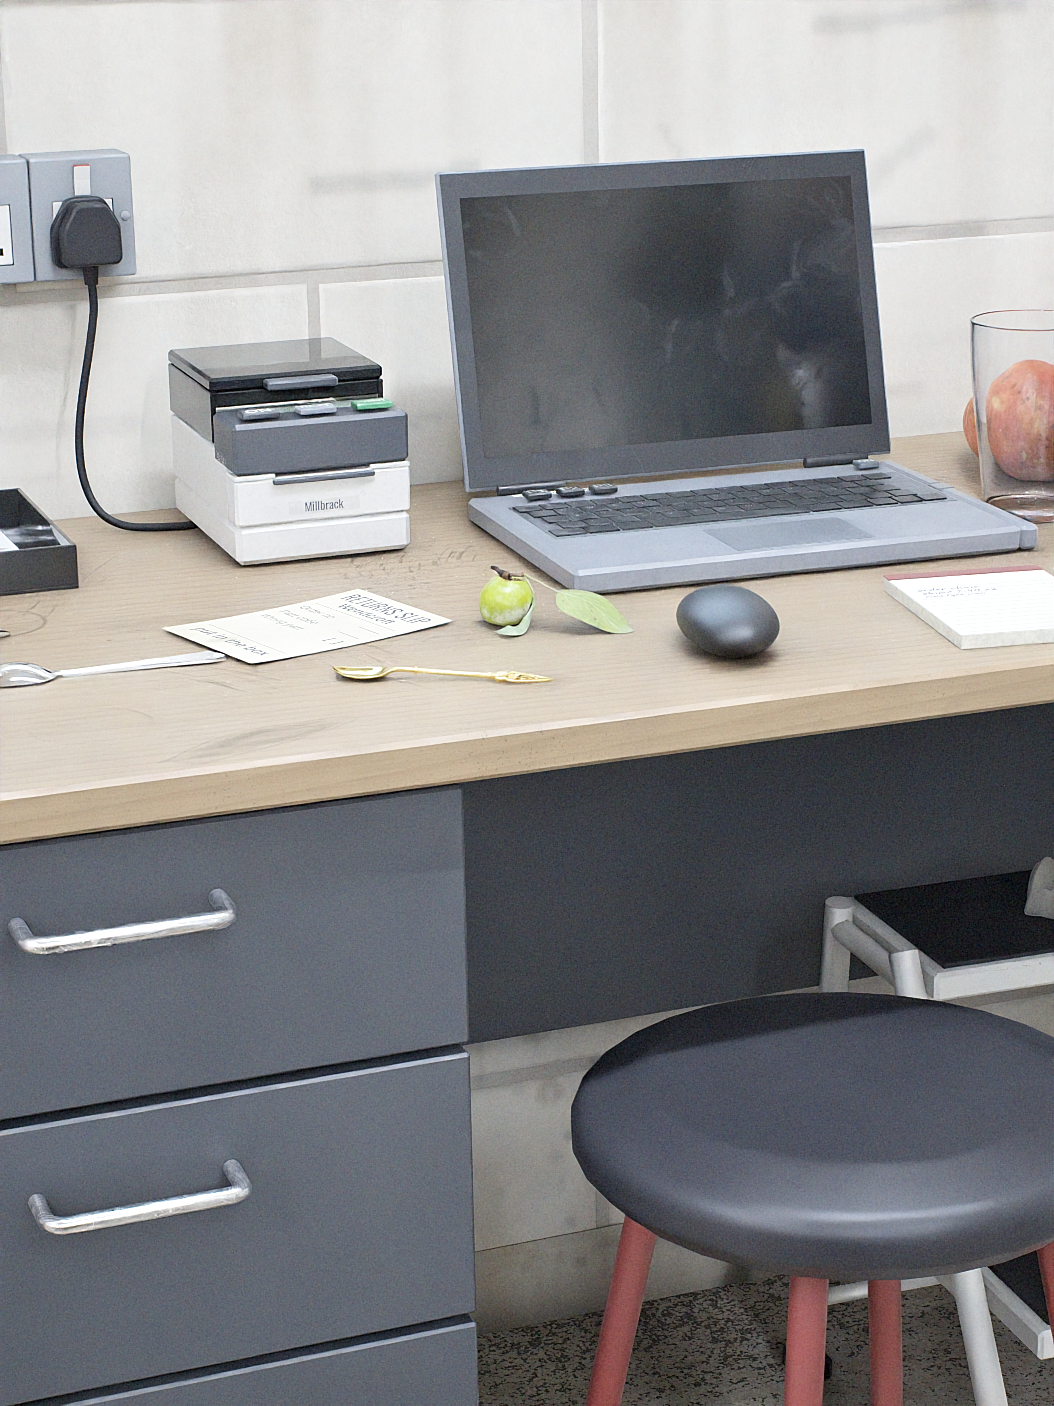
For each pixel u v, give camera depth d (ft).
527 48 7.090
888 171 7.528
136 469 7.016
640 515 6.554
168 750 5.152
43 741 5.216
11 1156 5.154
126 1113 5.213
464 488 7.165
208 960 5.190
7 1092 5.119
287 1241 5.400
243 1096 5.287
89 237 6.595
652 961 7.592
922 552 6.347
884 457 7.431
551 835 7.386
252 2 6.818
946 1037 5.743
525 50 7.089
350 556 6.512
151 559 6.517
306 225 7.007
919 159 7.551
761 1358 7.848
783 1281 8.261
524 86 7.113
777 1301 8.150
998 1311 6.691
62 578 6.363
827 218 7.033
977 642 5.693
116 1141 5.220
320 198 7.002
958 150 7.585
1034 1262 6.793
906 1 7.418
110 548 6.624
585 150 7.218
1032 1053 5.666
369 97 6.980
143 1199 5.270
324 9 6.884
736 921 7.652
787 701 5.429
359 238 7.064
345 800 5.209
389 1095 5.394
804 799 7.627
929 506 6.614
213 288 6.972
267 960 5.231
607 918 7.510
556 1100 7.913
